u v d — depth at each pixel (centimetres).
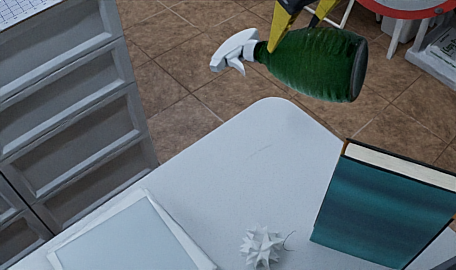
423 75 190.3
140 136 139.9
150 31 217.4
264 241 56.9
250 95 183.9
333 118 173.9
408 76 189.9
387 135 167.0
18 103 98.7
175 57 202.5
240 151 73.2
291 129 76.0
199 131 171.5
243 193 67.6
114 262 59.1
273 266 59.3
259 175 69.8
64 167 125.1
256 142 74.3
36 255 60.9
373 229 51.0
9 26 82.2
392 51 193.2
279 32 44.6
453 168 154.8
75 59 101.5
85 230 62.7
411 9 22.6
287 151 72.8
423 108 176.2
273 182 68.8
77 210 143.1
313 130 75.7
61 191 129.0
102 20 101.4
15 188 113.5
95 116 121.2
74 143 121.9
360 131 168.8
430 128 168.6
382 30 212.5
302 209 65.3
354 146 44.5
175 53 204.5
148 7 232.9
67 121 112.8
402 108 176.5
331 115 175.0
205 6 231.0
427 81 187.5
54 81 102.8
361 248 56.6
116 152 136.2
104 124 126.1
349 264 58.9
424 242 49.0
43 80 98.4
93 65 108.7
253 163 71.4
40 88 99.3
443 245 59.6
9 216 118.3
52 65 97.8
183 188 68.6
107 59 110.8
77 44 100.7
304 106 178.9
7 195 112.7
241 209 65.7
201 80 191.1
